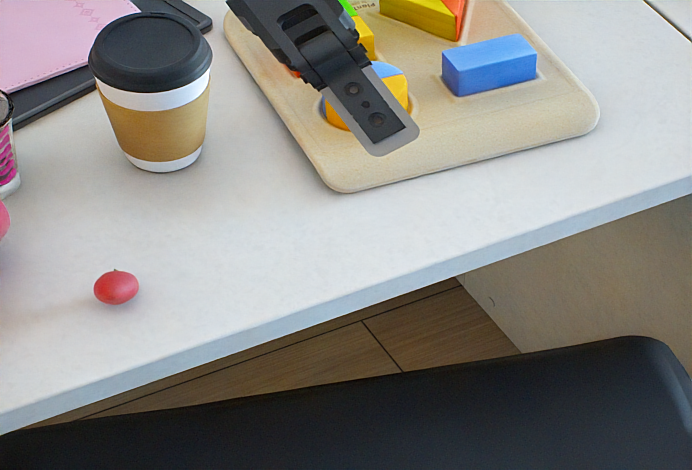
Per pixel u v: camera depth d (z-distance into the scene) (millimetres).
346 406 1201
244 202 1012
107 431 1187
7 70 1076
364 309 1867
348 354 1823
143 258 981
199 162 1036
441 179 1026
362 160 1013
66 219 1002
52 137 1050
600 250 1453
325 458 1160
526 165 1035
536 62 1052
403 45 1093
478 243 990
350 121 660
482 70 1040
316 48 633
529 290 1627
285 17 642
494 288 1703
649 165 1035
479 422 1183
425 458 1160
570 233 1023
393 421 1185
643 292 1417
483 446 1168
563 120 1041
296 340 1836
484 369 1237
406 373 1261
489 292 1720
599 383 1209
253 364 1813
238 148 1044
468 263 997
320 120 1037
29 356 931
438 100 1050
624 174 1030
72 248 986
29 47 1091
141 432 1187
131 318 950
